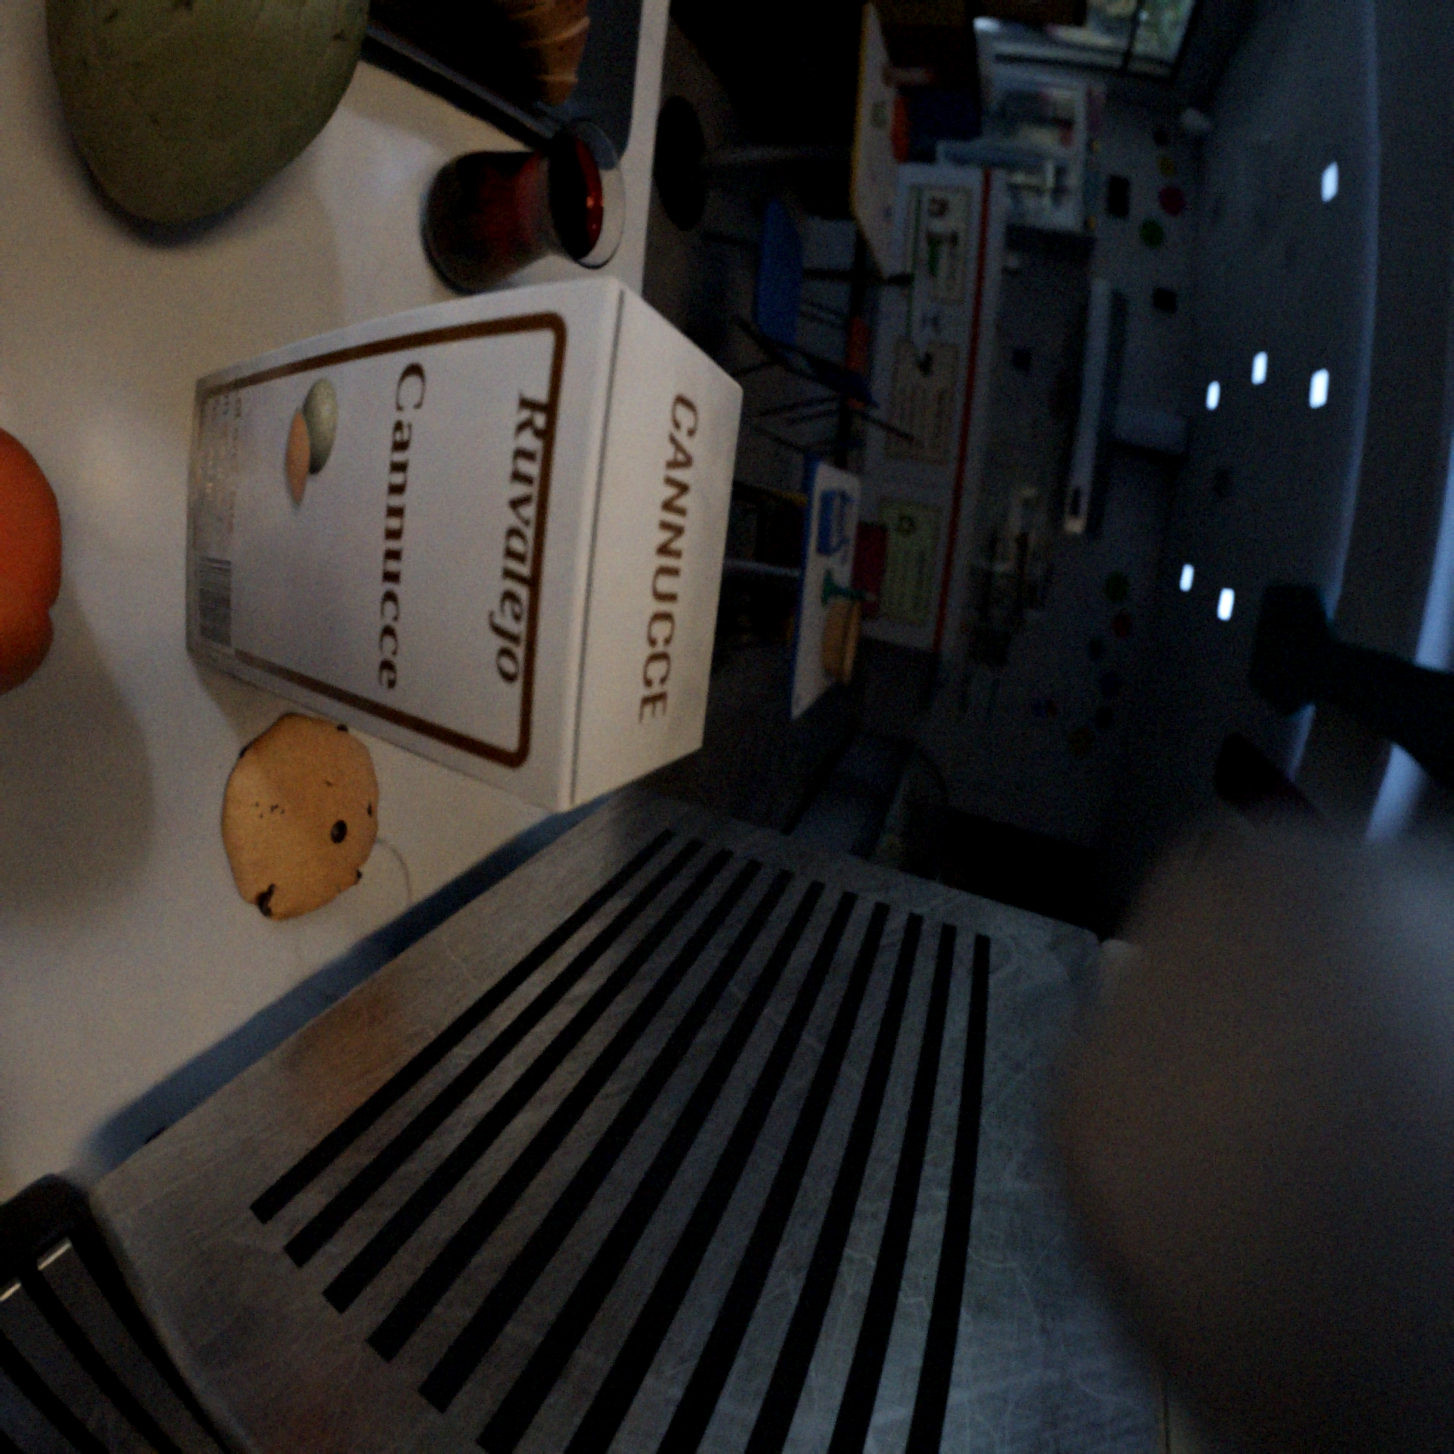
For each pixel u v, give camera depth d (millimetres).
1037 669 6351
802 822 5091
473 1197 190
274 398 150
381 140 211
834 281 2878
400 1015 257
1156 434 5003
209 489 173
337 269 215
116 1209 140
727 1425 139
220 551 173
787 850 434
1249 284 3373
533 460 116
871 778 6062
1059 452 5729
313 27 109
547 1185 200
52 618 142
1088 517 5293
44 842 148
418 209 242
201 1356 116
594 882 374
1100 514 5371
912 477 4301
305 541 150
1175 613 4946
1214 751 3700
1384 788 1859
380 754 301
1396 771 1786
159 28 80
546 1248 179
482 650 127
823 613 1875
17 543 94
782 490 3545
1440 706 1343
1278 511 2996
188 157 112
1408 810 1675
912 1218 201
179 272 154
